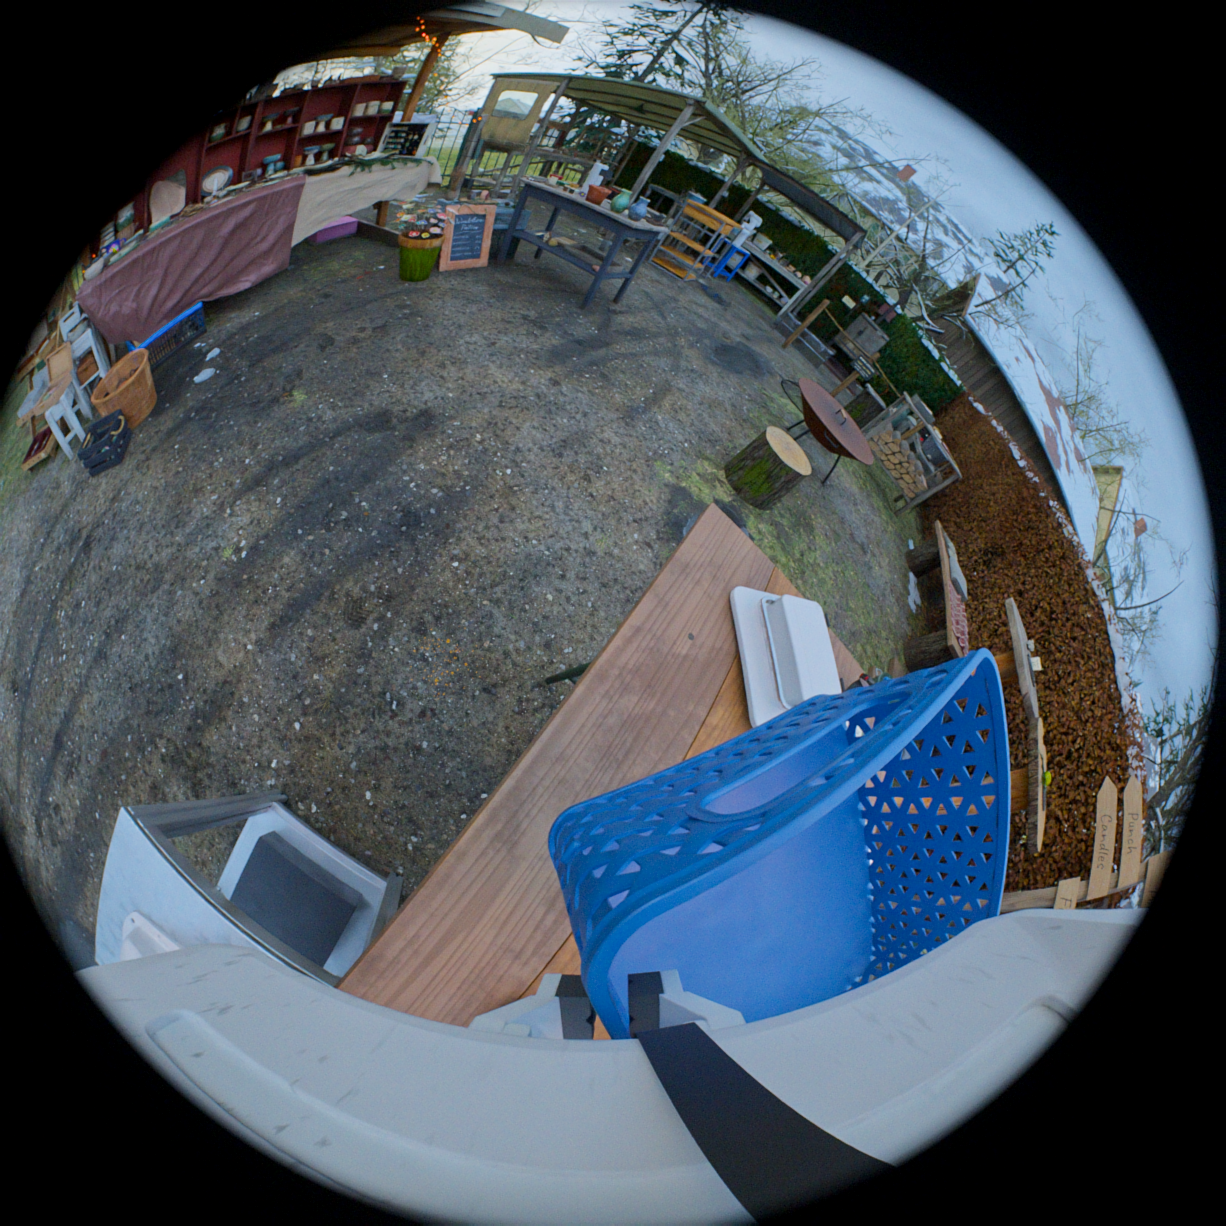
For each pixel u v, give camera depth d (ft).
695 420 6.894
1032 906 1.659
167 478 2.789
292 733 2.887
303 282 4.591
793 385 10.444
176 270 1.701
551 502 4.873
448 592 3.979
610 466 5.503
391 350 4.775
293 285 4.473
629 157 11.615
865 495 9.535
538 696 3.987
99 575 2.032
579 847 0.380
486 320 5.813
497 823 1.228
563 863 0.375
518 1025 0.177
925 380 13.374
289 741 2.849
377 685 3.389
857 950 0.564
